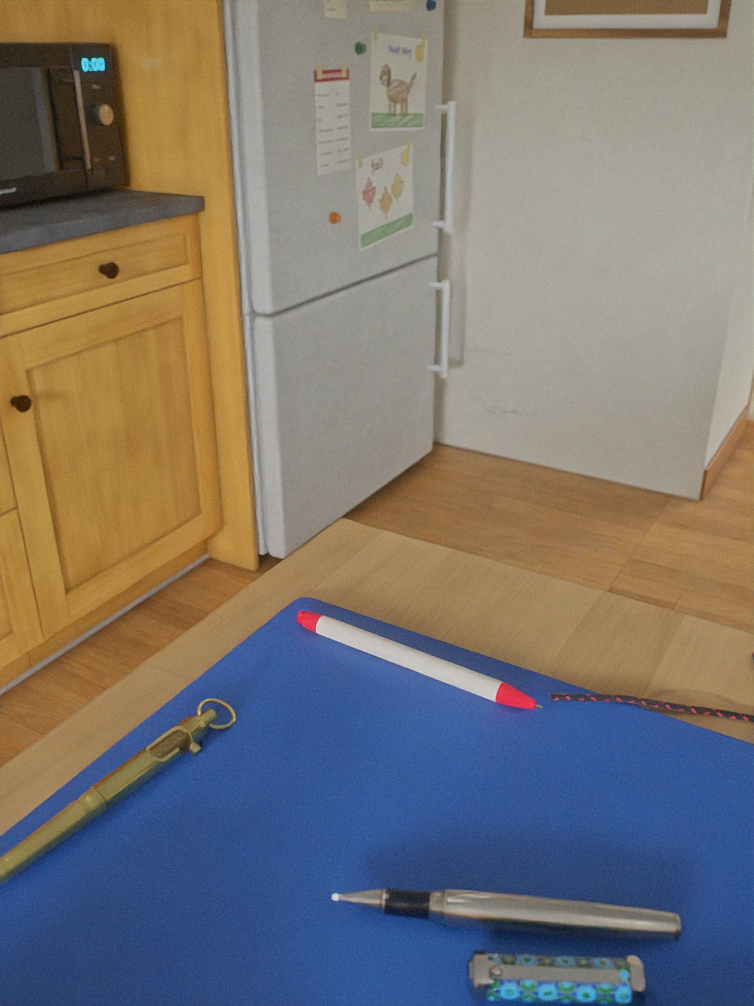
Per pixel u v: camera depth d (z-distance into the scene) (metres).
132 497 2.005
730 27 2.175
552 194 2.557
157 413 2.013
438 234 2.785
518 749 0.401
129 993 0.296
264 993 0.296
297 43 1.872
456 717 0.420
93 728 0.418
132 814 0.366
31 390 1.701
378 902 0.318
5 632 1.780
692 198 2.372
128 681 0.449
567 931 0.309
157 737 0.408
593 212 2.518
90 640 2.050
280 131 1.891
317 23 1.913
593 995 0.286
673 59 2.266
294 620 0.492
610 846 0.351
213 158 1.890
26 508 1.745
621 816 0.365
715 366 2.510
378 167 2.246
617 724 0.415
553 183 2.544
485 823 0.362
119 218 1.749
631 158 2.411
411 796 0.376
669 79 2.289
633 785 0.381
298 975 0.302
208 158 1.896
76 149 1.860
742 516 2.591
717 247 2.387
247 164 1.887
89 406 1.835
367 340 2.397
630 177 2.431
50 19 1.968
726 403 2.731
